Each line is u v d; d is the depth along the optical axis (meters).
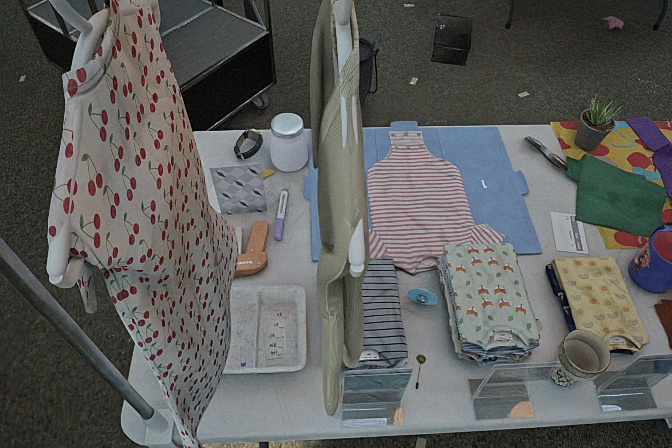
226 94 2.137
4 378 1.620
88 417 1.552
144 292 0.336
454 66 2.706
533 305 0.990
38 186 2.134
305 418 0.851
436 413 0.859
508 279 0.927
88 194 0.246
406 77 2.637
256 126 2.384
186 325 0.431
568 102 2.540
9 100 2.482
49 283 1.843
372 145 1.252
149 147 0.331
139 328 0.340
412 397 0.876
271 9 3.031
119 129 0.287
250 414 0.853
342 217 0.240
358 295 0.318
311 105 0.428
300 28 2.906
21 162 2.219
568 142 1.278
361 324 0.376
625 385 0.864
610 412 0.863
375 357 0.882
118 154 0.285
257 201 1.093
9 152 2.257
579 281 0.977
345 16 0.250
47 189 2.124
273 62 2.282
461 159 1.227
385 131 1.284
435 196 1.147
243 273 1.014
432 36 2.880
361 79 2.306
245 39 2.118
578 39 2.899
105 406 1.574
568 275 0.985
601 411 0.863
